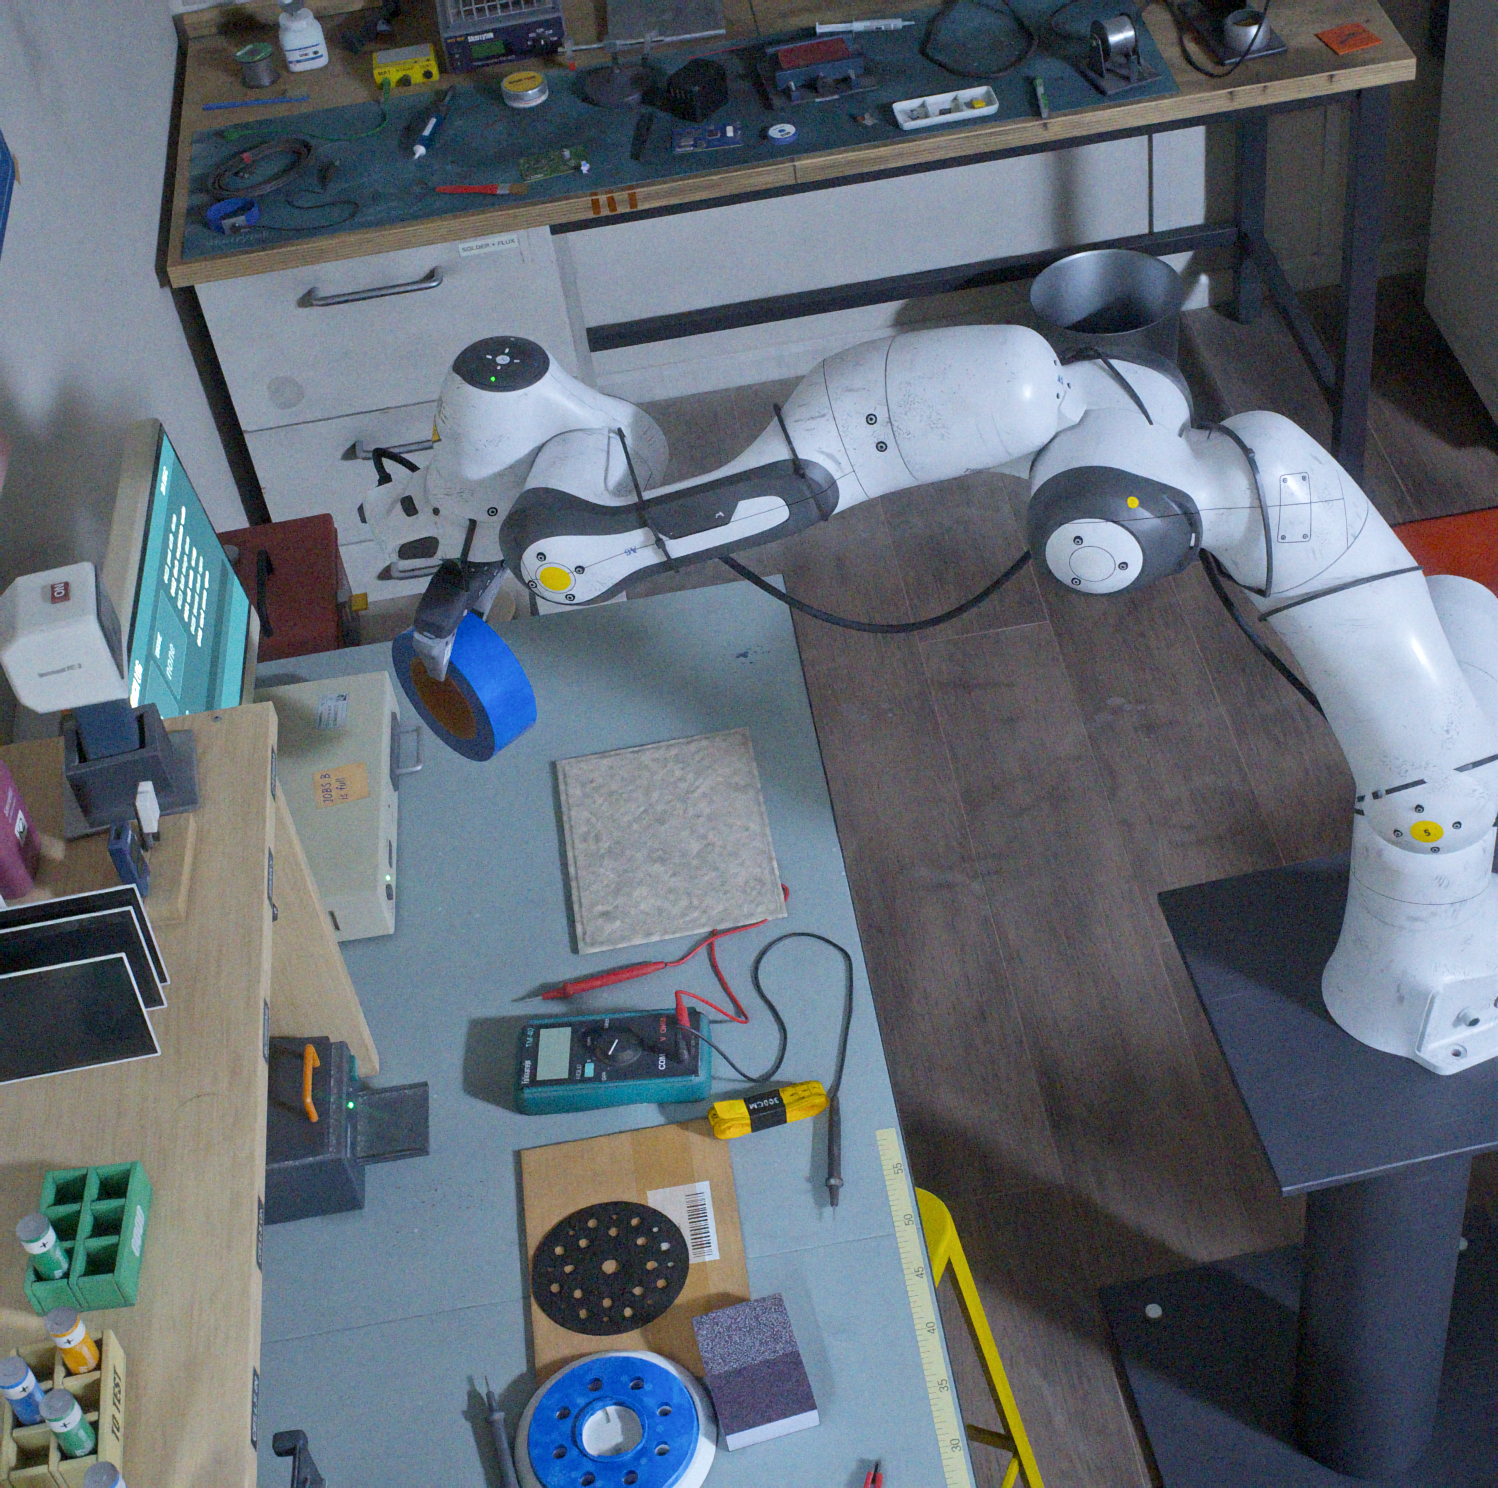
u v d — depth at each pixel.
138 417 2.841
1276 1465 2.538
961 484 3.809
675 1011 2.032
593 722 2.353
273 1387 1.852
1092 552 1.675
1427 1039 2.006
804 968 2.095
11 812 1.650
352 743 2.276
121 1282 1.396
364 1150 1.966
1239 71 3.102
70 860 1.691
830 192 3.854
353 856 2.167
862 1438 1.764
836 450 1.723
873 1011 2.052
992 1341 2.220
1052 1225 2.798
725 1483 1.751
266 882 1.655
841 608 3.627
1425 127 3.911
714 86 3.152
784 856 2.195
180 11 3.514
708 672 2.387
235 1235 1.442
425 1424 1.814
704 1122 1.982
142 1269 1.432
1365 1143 1.971
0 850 1.635
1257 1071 2.035
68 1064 1.519
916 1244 1.879
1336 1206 2.222
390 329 3.181
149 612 2.024
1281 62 3.106
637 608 2.470
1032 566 3.646
